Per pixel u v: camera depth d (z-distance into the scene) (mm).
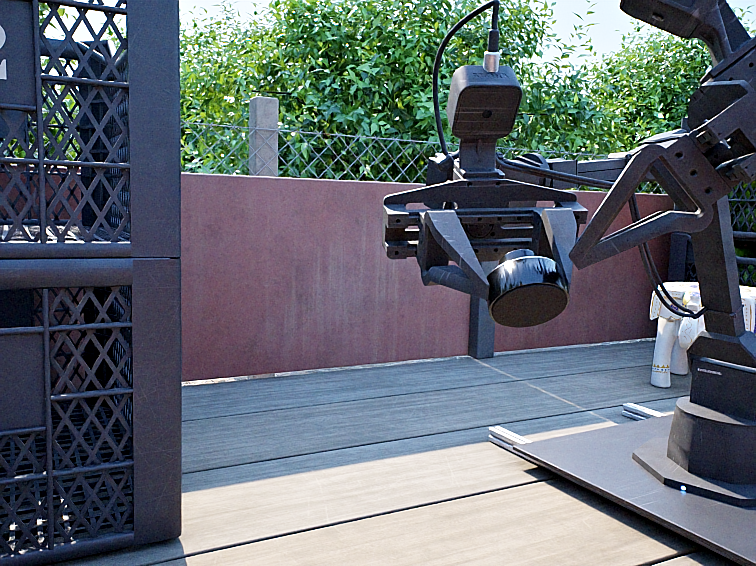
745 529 736
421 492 862
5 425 632
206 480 878
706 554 733
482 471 935
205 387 1298
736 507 790
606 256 398
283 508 806
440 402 1248
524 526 781
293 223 1377
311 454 977
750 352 831
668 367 1398
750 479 833
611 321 1829
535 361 1599
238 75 6682
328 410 1181
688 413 870
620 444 983
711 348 872
